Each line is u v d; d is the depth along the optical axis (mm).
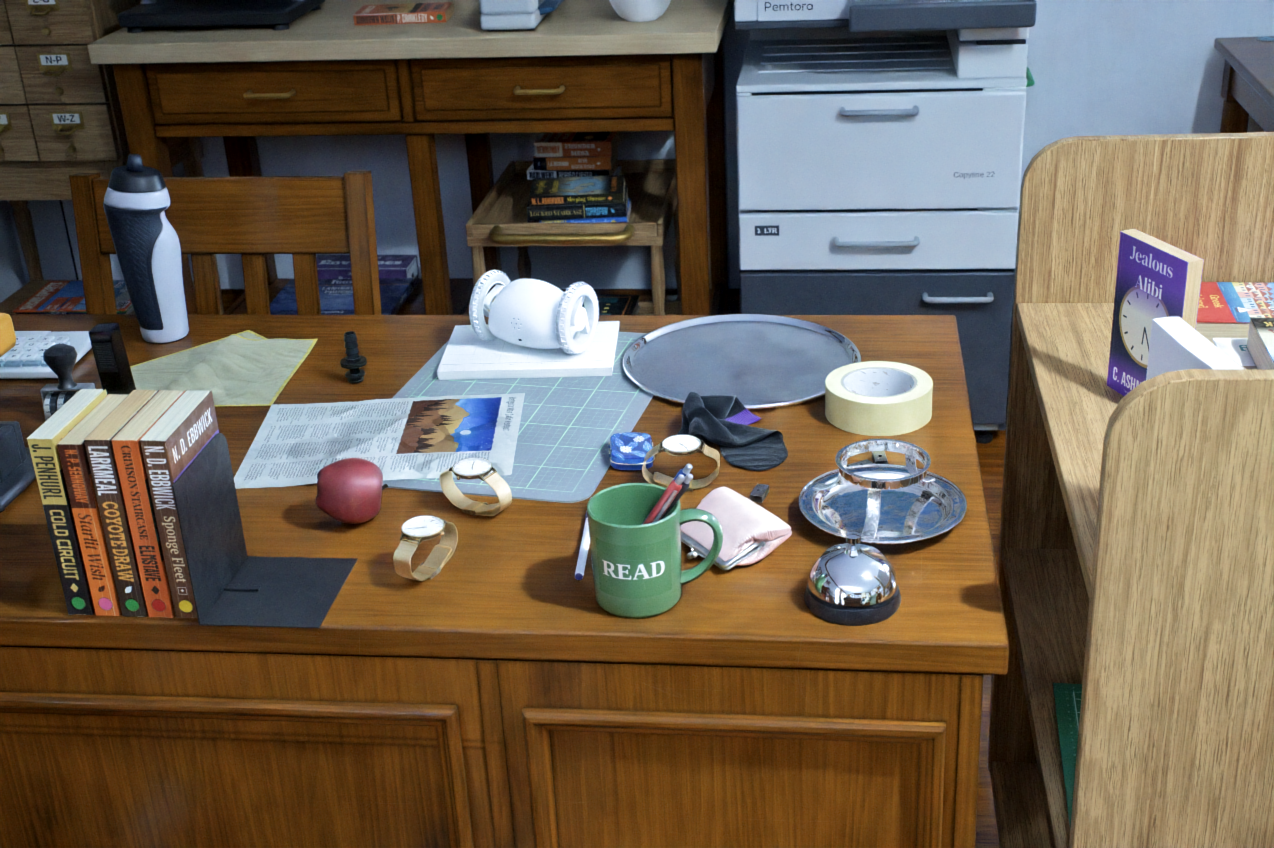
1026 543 2039
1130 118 3564
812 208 3146
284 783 1467
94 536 1381
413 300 3742
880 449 1525
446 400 1807
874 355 1876
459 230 3880
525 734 1395
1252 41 3382
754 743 1382
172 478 1345
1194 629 1287
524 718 1387
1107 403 1629
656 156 3737
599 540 1345
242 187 2144
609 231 3244
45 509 1376
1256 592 1265
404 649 1383
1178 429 1213
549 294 1867
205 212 2161
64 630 1420
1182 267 1513
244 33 3174
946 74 3083
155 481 1348
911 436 1671
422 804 1458
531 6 3033
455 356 1899
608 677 1371
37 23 3267
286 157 3854
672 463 1639
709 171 3626
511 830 1457
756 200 3153
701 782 1407
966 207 3107
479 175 3710
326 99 3161
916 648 1318
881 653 1324
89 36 3265
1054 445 1549
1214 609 1276
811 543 1473
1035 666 1799
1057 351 1759
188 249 2178
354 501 1512
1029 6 2866
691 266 3212
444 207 3859
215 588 1426
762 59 3287
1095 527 1396
